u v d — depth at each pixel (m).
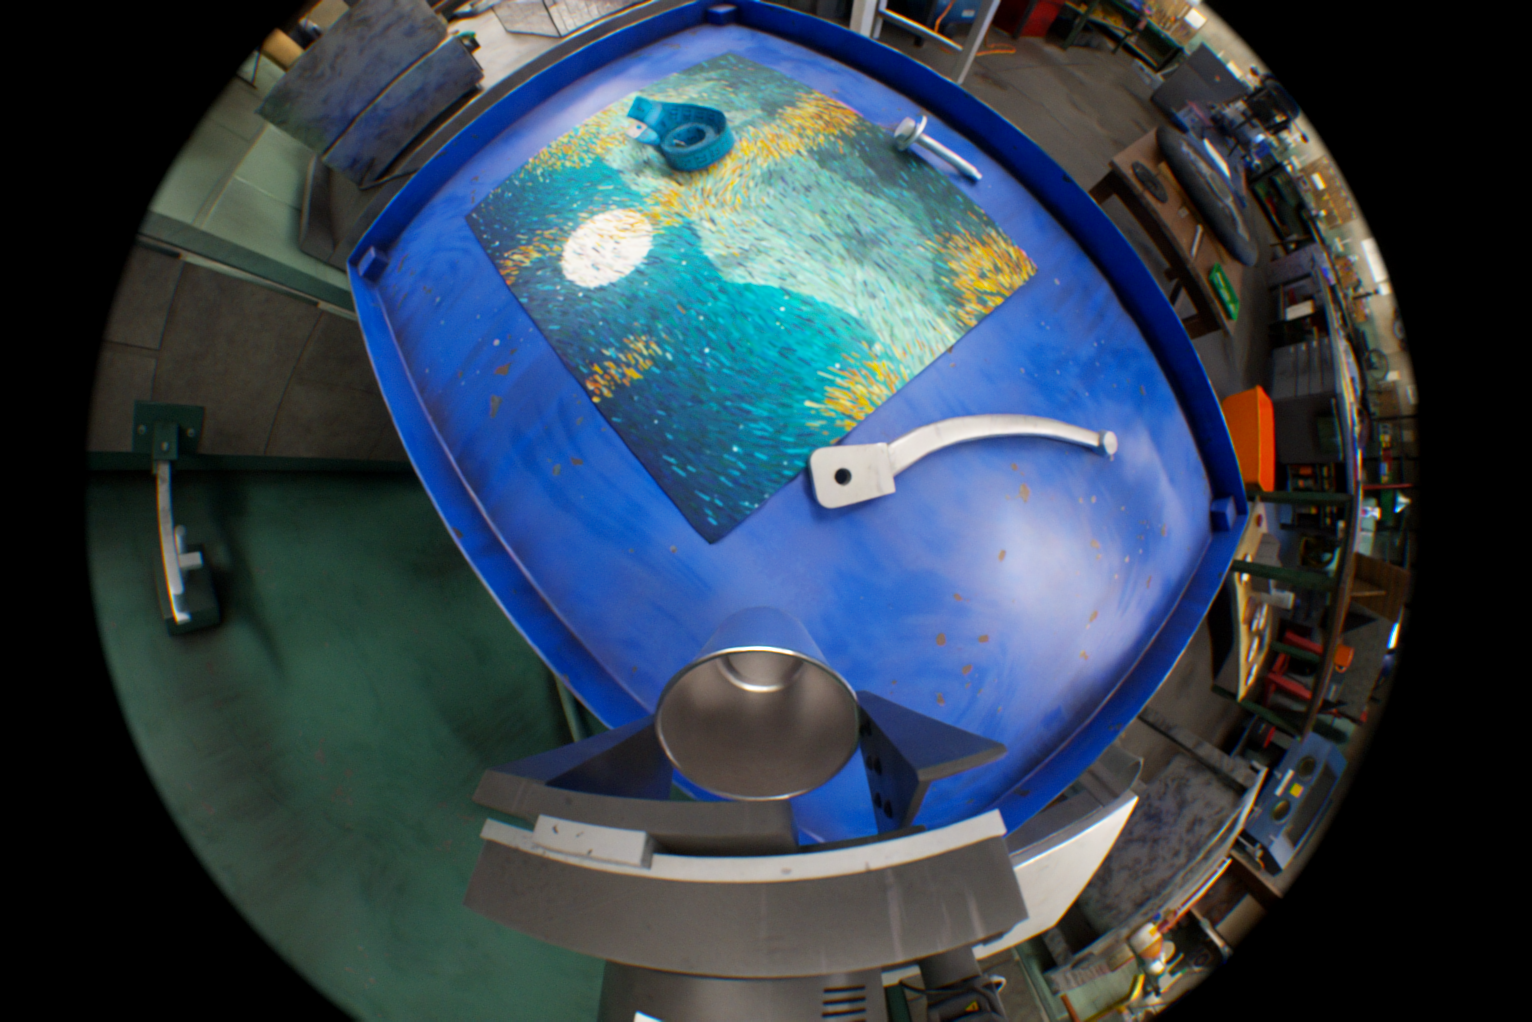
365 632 0.302
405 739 0.258
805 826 0.195
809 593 0.190
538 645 0.165
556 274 0.188
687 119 0.176
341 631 0.266
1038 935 0.266
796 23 0.158
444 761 0.277
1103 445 0.167
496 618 0.543
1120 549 0.181
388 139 0.156
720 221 0.184
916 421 0.186
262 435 0.196
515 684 0.478
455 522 0.169
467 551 0.165
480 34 0.189
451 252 0.195
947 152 0.164
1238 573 0.660
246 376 0.139
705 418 0.187
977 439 0.185
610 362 0.188
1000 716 0.187
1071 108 0.859
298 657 0.187
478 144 0.183
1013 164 0.172
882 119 0.179
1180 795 0.254
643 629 0.195
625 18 0.193
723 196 0.183
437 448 0.191
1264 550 0.599
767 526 0.190
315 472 0.332
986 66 0.880
